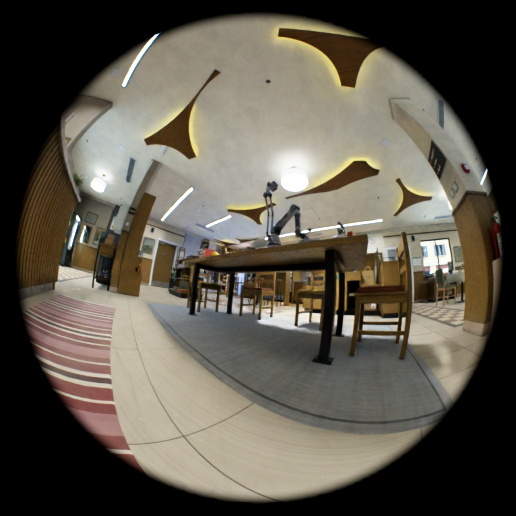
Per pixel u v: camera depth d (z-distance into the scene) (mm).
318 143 1939
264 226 5667
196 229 6412
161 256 5771
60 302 363
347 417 219
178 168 2692
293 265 1376
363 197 3058
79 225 2492
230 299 2304
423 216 2747
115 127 1070
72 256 2330
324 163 2366
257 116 1582
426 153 593
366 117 1121
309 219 4733
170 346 716
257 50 461
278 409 324
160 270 5684
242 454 124
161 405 235
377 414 172
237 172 2924
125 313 1007
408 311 529
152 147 1937
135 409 158
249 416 288
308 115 1444
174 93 966
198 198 3968
